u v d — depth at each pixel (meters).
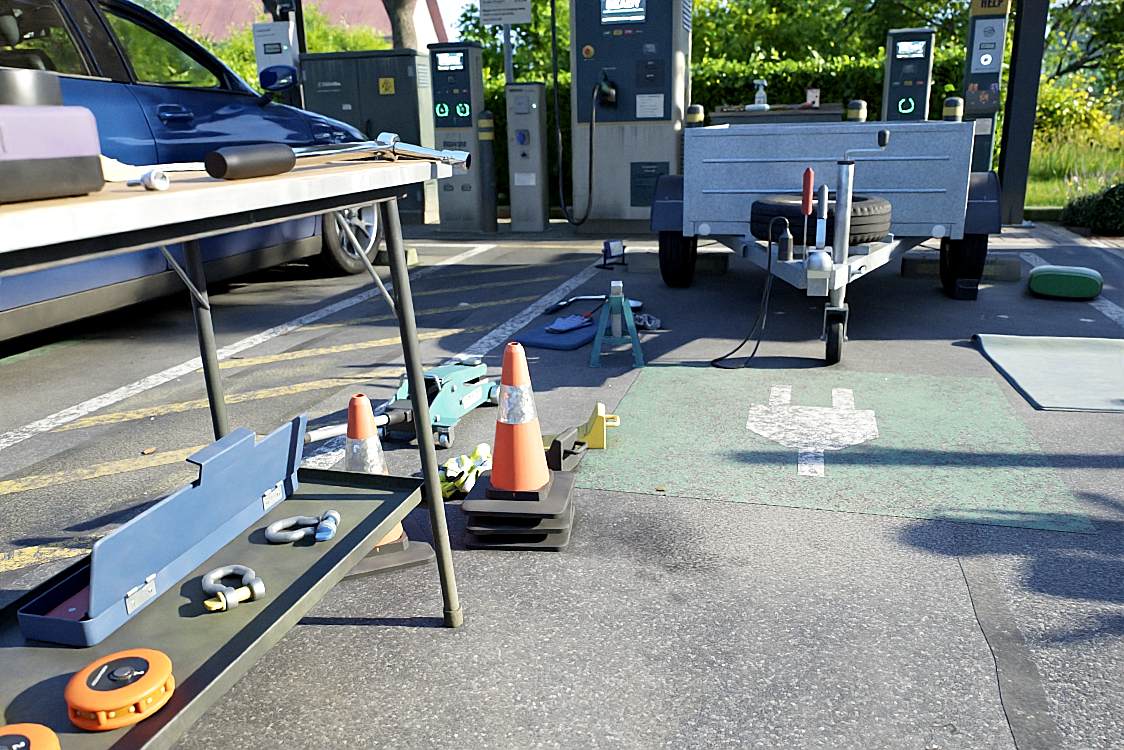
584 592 1.548
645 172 6.261
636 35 6.018
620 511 1.865
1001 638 1.381
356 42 22.789
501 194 8.149
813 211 2.902
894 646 1.368
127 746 0.838
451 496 1.962
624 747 1.163
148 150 3.318
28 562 1.706
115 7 3.445
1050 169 9.108
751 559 1.649
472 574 1.620
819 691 1.266
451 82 6.501
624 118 6.197
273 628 0.993
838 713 1.218
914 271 4.424
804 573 1.593
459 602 1.526
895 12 15.338
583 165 6.375
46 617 0.999
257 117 3.996
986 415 2.394
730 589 1.546
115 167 0.964
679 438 2.280
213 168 0.851
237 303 4.214
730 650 1.369
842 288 2.818
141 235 0.754
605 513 1.858
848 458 2.119
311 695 1.286
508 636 1.421
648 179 6.270
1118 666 1.305
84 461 2.229
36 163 0.646
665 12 5.926
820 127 3.277
